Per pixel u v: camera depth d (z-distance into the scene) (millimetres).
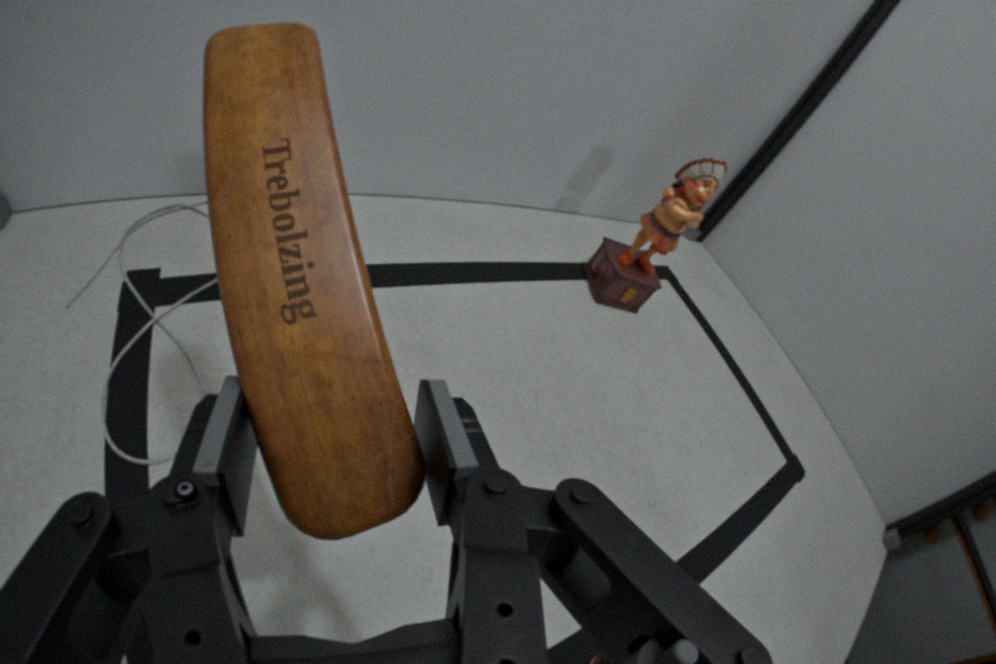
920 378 487
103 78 199
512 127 457
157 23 194
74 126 210
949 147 387
